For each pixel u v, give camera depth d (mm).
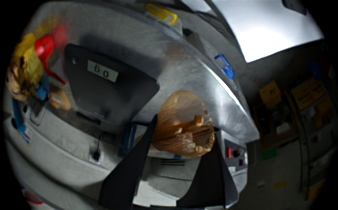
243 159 367
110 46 112
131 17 78
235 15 65
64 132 330
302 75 479
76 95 181
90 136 449
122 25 86
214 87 175
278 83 900
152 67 152
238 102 202
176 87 187
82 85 150
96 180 364
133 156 59
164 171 416
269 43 75
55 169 195
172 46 118
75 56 88
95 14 57
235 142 344
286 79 759
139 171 54
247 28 74
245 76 1035
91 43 98
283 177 629
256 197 879
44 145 187
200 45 452
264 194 777
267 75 886
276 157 972
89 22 64
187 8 510
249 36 84
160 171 438
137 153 62
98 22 70
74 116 396
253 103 1448
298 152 548
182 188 300
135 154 61
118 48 118
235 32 88
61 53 88
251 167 1359
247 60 121
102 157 445
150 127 80
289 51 402
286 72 669
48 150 202
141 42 113
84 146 401
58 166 221
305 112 487
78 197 197
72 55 85
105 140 492
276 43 66
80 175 308
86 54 92
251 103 1459
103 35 92
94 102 204
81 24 60
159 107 248
